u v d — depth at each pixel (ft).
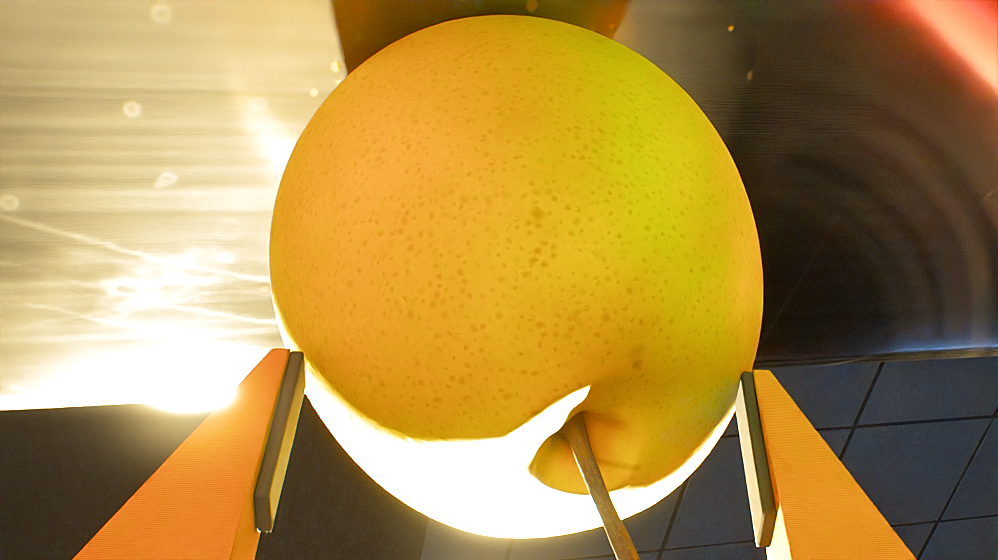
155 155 0.804
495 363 0.641
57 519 5.067
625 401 0.679
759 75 0.900
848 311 1.081
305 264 0.689
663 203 0.672
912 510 6.778
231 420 0.643
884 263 1.057
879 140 0.970
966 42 0.935
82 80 0.759
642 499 0.714
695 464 0.728
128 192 0.815
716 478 6.122
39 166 0.786
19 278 0.831
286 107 0.809
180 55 0.767
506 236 0.642
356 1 0.777
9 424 4.698
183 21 0.754
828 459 0.663
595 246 0.648
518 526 0.722
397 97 0.689
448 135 0.665
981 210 1.051
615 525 0.668
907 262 1.064
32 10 0.724
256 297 0.895
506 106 0.672
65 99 0.763
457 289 0.641
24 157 0.779
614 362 0.656
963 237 1.065
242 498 0.599
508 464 0.673
